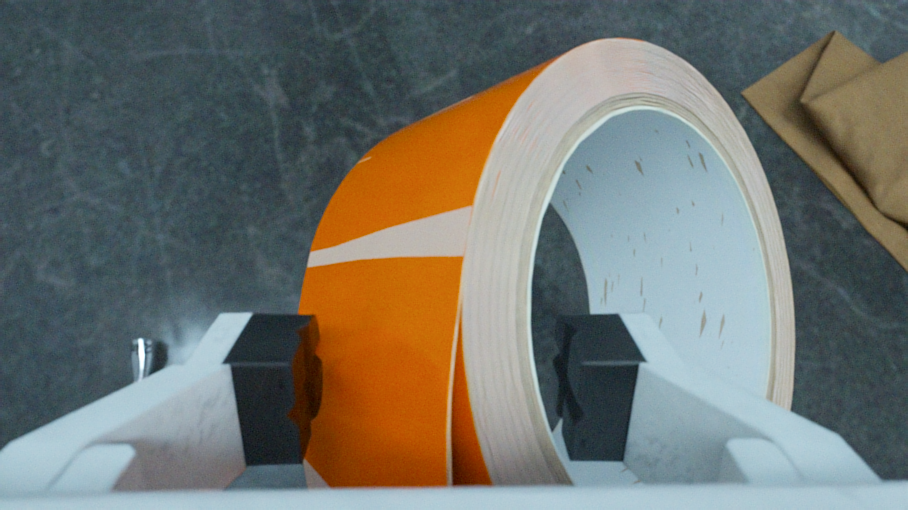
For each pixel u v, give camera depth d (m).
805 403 0.307
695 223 0.138
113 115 0.333
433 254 0.081
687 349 0.144
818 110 0.335
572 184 0.151
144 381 0.073
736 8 0.384
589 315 0.093
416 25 0.365
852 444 0.302
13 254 0.306
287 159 0.332
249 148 0.332
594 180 0.145
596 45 0.097
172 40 0.351
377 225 0.097
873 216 0.342
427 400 0.076
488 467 0.075
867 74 0.336
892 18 0.390
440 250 0.080
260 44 0.354
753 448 0.063
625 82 0.102
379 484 0.086
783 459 0.061
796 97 0.364
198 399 0.074
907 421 0.307
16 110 0.331
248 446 0.083
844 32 0.384
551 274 0.320
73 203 0.316
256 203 0.322
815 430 0.066
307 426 0.088
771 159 0.351
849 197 0.343
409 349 0.081
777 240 0.136
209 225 0.317
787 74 0.368
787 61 0.374
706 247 0.139
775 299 0.132
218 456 0.079
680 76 0.114
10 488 0.055
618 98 0.100
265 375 0.079
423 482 0.076
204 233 0.315
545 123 0.088
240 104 0.341
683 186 0.133
